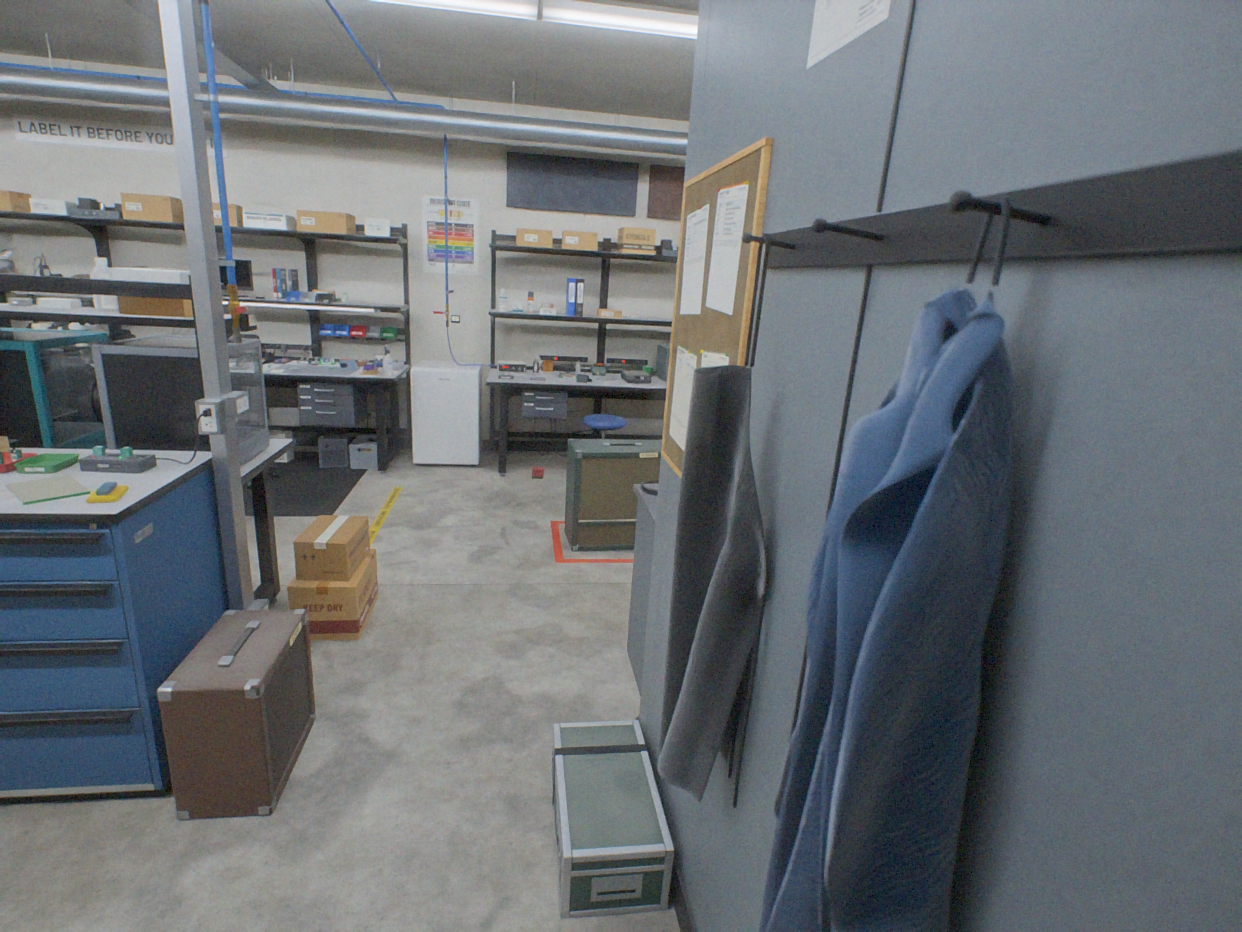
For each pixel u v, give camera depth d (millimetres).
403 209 5306
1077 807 510
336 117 4461
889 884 617
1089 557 504
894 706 542
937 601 530
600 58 4013
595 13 3200
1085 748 504
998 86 609
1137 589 464
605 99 4904
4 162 4853
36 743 1798
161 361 2262
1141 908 457
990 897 600
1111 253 479
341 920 1595
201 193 1926
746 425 1072
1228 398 408
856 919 625
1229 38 411
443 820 1905
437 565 3560
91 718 1768
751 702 1201
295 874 1708
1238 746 398
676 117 5300
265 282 5323
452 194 5322
